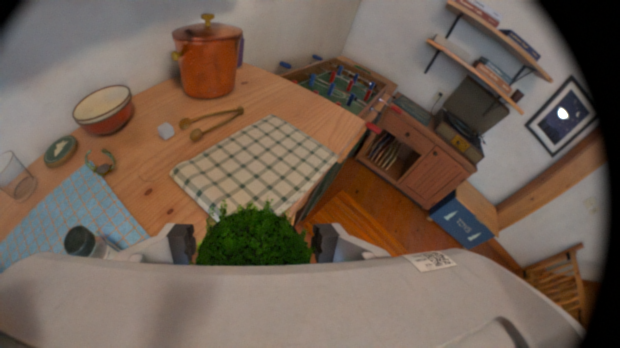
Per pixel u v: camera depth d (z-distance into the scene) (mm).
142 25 355
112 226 283
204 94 486
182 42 354
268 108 520
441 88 1224
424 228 1606
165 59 488
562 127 652
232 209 325
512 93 847
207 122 452
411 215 1653
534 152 931
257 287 52
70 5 185
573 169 652
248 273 57
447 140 1155
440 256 65
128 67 410
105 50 325
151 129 414
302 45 1013
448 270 57
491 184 1372
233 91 544
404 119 1269
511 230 1417
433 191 1457
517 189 1194
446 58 1045
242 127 461
